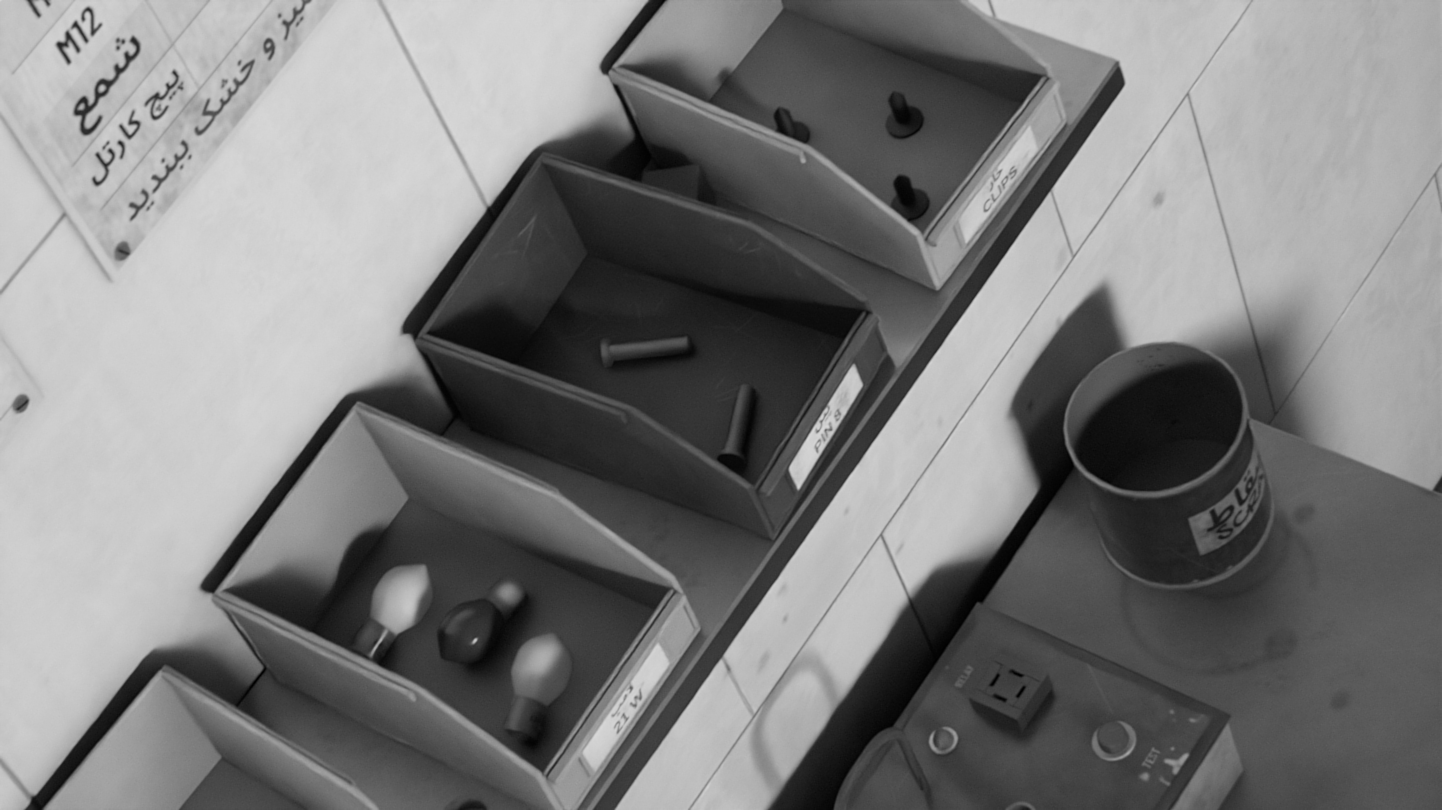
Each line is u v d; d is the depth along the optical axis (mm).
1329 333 2483
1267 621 2121
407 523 1690
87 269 1490
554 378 1712
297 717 1653
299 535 1640
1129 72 2131
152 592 1593
